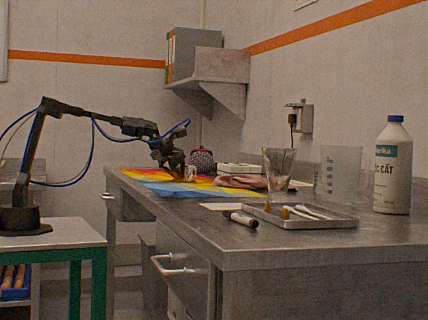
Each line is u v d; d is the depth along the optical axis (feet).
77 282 6.846
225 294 2.992
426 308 3.577
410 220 4.036
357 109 6.163
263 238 3.184
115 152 11.585
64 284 11.355
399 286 3.506
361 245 3.088
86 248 5.445
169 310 8.069
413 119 5.229
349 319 3.402
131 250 11.745
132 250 11.751
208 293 3.122
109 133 11.532
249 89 9.401
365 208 4.606
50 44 11.103
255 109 9.116
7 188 8.586
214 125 11.267
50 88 11.134
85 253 5.442
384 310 3.478
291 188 5.642
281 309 3.256
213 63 9.171
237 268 2.857
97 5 11.358
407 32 5.344
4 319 10.025
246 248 2.901
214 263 2.977
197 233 3.315
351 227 3.634
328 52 6.819
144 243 10.181
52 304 10.943
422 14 5.137
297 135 7.596
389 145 4.309
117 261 11.661
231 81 9.277
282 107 8.092
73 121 11.297
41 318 10.138
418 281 3.550
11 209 5.713
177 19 11.888
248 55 9.357
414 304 3.547
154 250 10.022
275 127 8.319
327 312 3.352
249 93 9.397
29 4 10.952
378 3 5.812
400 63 5.438
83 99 11.342
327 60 6.839
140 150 11.747
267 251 2.906
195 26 12.017
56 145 11.212
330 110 6.740
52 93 11.150
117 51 11.519
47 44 11.085
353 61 6.264
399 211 4.304
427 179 4.607
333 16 6.712
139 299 11.439
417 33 5.200
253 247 2.931
